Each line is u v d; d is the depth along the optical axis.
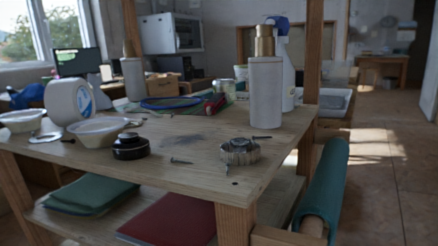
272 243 0.280
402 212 1.351
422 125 2.751
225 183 0.286
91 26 2.575
